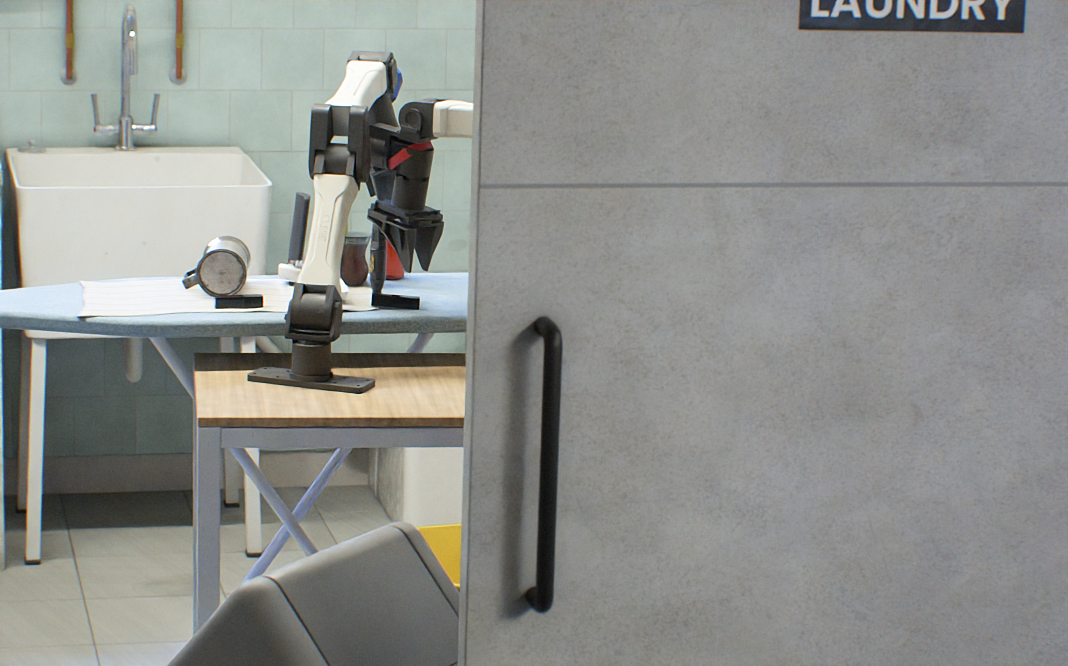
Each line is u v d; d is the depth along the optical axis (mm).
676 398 2857
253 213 5787
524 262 2787
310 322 4217
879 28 2822
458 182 6501
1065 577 3011
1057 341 2947
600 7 2748
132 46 5993
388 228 4417
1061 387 2960
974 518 2969
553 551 2805
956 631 2993
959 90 2857
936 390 2925
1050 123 2890
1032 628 3015
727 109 2802
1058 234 2920
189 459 6499
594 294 2811
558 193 2779
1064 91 2886
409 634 3168
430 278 4704
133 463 6469
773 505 2909
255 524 5967
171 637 5419
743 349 2863
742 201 2827
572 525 2860
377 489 6494
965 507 2963
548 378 2763
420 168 4379
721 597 2918
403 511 6144
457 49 6431
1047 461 2975
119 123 6208
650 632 2907
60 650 5314
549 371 2762
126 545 6040
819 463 2911
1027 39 2863
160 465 6486
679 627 2914
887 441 2924
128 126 6208
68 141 6263
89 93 6251
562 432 2836
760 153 2821
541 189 2774
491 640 2867
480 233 2769
